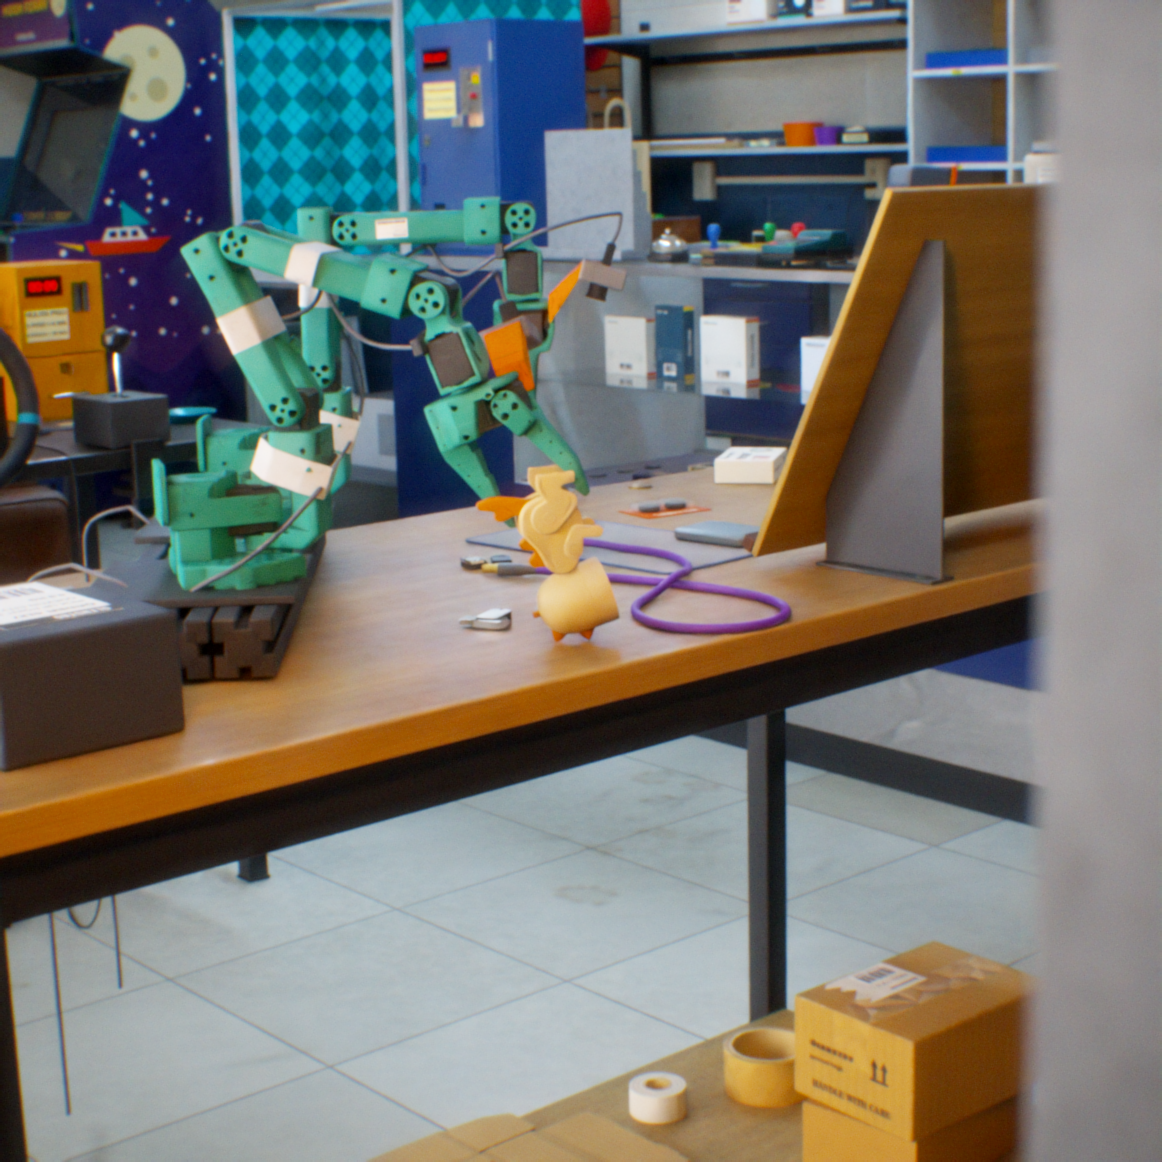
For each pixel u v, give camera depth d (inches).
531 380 55.92
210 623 52.92
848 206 232.05
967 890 125.09
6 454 106.51
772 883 89.84
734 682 58.39
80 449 116.13
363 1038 106.32
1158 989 5.07
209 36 263.11
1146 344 4.81
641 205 160.26
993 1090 75.16
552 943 118.64
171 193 262.72
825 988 76.66
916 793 143.78
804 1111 76.21
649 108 261.32
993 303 65.41
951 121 217.54
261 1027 107.98
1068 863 5.22
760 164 249.53
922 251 61.20
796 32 241.83
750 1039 84.64
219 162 266.69
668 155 249.75
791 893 125.55
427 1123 96.64
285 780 47.24
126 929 122.45
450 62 173.40
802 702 60.43
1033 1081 5.43
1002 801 138.05
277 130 246.70
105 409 115.11
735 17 237.06
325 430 56.11
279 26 244.76
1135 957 5.11
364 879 130.11
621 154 159.68
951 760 140.38
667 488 81.79
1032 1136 5.46
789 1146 78.50
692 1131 79.98
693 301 182.24
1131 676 4.99
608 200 161.61
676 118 259.12
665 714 56.75
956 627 64.78
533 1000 110.62
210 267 54.67
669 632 57.17
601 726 55.21
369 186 256.26
